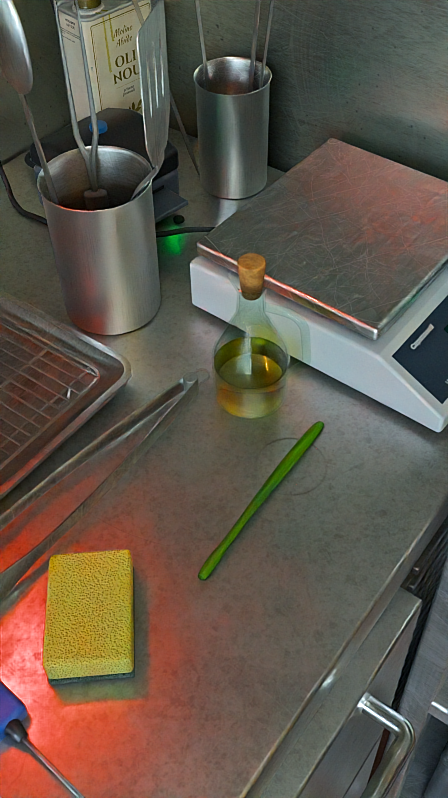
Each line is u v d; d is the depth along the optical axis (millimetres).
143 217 827
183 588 707
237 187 1056
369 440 809
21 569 709
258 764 612
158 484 778
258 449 803
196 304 921
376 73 955
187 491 772
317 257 850
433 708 986
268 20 916
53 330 887
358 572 714
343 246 861
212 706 640
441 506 760
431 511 754
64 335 880
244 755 616
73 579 675
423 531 742
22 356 889
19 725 620
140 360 884
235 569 718
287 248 860
